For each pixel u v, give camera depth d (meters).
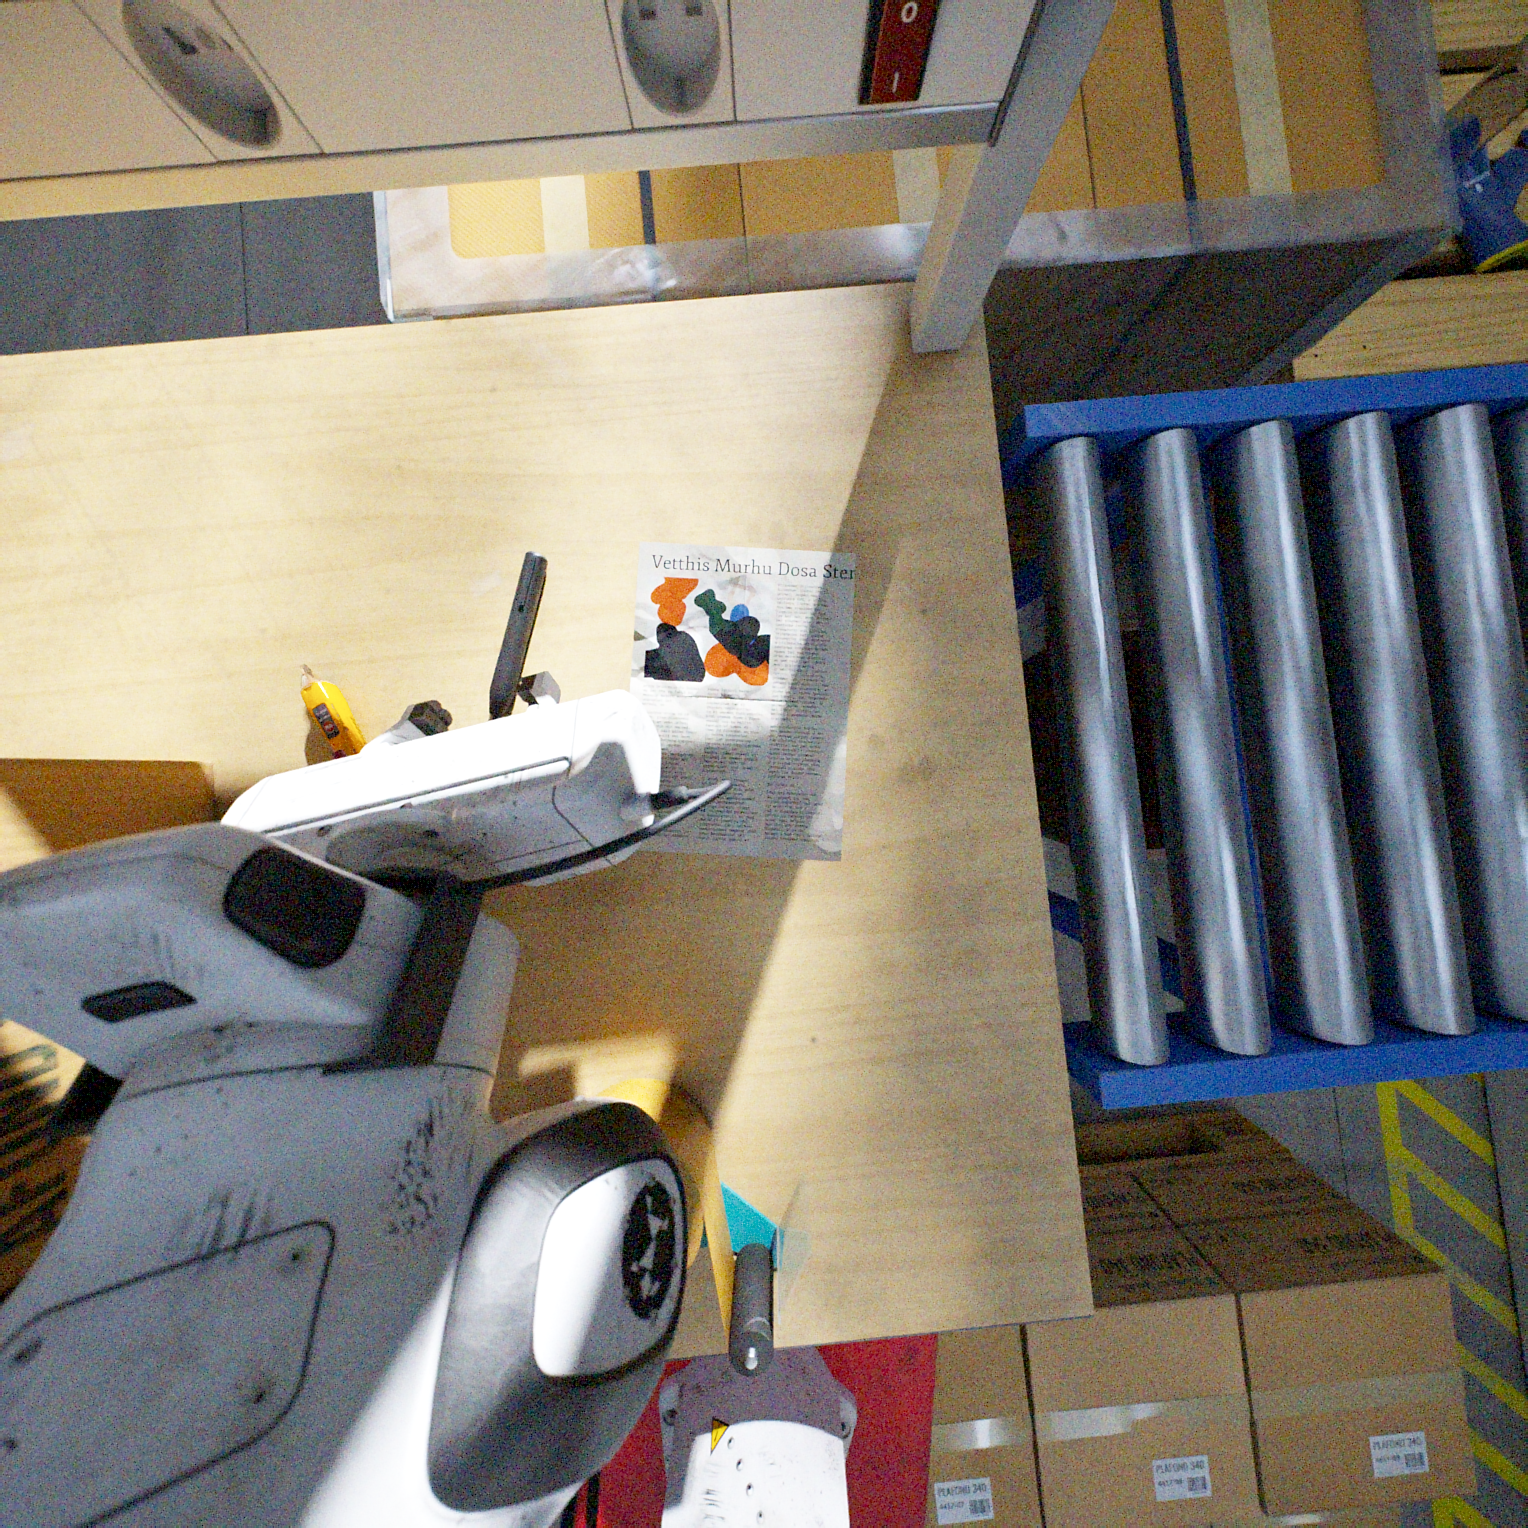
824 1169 0.334
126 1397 0.079
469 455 0.351
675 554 0.349
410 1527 0.096
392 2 0.166
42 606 0.345
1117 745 0.349
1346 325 0.697
